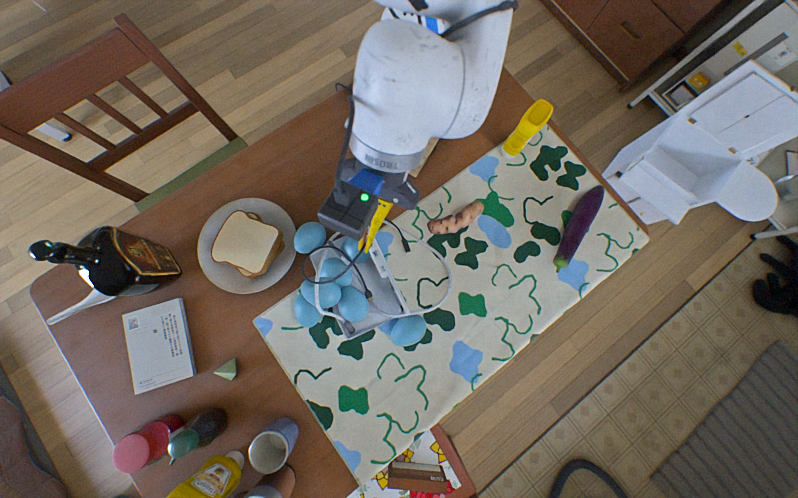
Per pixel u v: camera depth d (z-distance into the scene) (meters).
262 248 0.587
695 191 1.283
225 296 0.614
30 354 1.217
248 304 0.613
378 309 0.604
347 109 0.702
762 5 1.240
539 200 0.680
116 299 0.605
